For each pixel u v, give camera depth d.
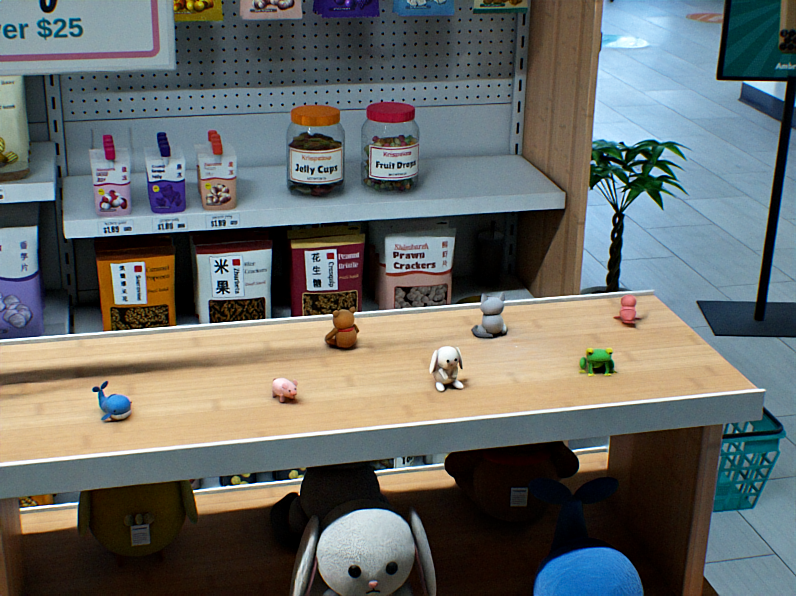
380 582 0.923
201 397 0.956
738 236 4.904
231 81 2.791
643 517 1.130
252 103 2.821
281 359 1.019
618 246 3.717
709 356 1.040
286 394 0.943
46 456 0.871
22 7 0.840
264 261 2.674
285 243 2.860
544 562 1.007
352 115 2.886
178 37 2.728
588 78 2.583
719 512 3.079
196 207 2.605
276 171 2.844
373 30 2.823
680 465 1.048
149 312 2.641
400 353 1.034
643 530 1.132
